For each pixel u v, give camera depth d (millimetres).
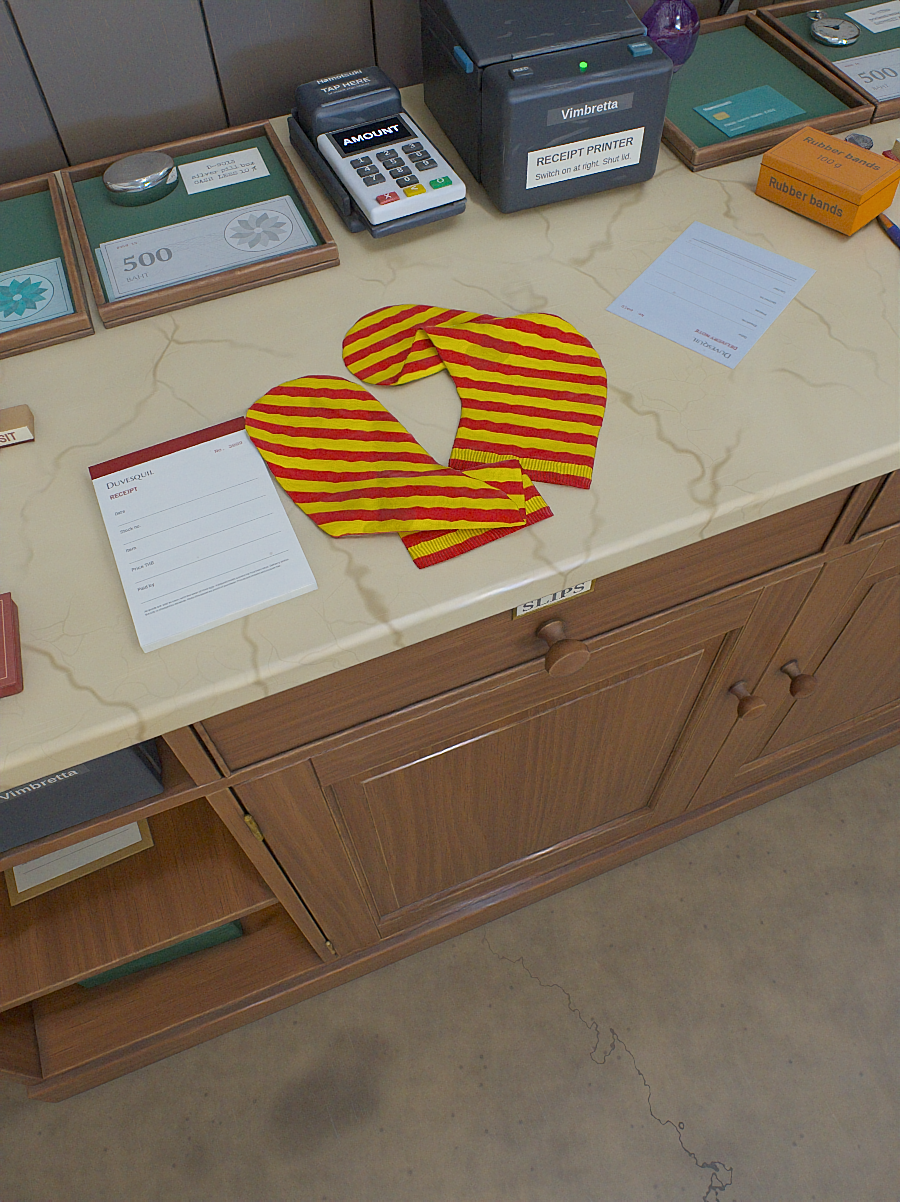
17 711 492
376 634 517
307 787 706
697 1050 1197
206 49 778
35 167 801
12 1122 1165
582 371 623
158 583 528
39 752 481
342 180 703
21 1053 1066
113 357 645
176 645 513
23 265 695
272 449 585
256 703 574
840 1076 1174
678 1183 1114
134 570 533
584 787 1002
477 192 744
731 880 1319
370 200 674
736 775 1218
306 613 523
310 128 732
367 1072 1192
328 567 540
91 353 648
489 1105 1167
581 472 573
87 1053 1112
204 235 707
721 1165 1123
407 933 1202
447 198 686
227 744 602
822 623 866
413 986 1249
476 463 579
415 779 790
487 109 669
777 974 1246
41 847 616
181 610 517
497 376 622
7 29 709
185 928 884
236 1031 1222
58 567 545
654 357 632
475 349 627
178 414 612
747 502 563
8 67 730
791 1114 1152
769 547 684
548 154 682
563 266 689
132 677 502
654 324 650
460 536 548
